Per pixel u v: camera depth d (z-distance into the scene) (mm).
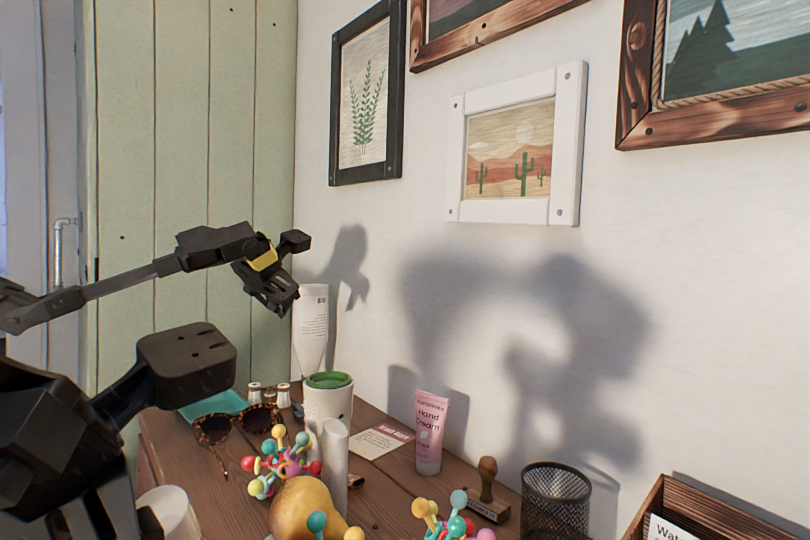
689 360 489
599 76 571
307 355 1061
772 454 434
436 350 825
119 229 1069
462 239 770
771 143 433
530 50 656
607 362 564
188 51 1138
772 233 432
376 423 899
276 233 1308
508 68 688
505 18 667
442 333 812
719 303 467
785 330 425
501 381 702
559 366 619
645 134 506
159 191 1116
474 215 720
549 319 632
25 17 1760
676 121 480
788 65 416
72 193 1880
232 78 1207
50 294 618
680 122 477
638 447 533
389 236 943
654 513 472
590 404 582
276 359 1330
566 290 610
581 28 590
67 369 1905
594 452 578
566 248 610
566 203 587
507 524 599
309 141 1252
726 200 461
